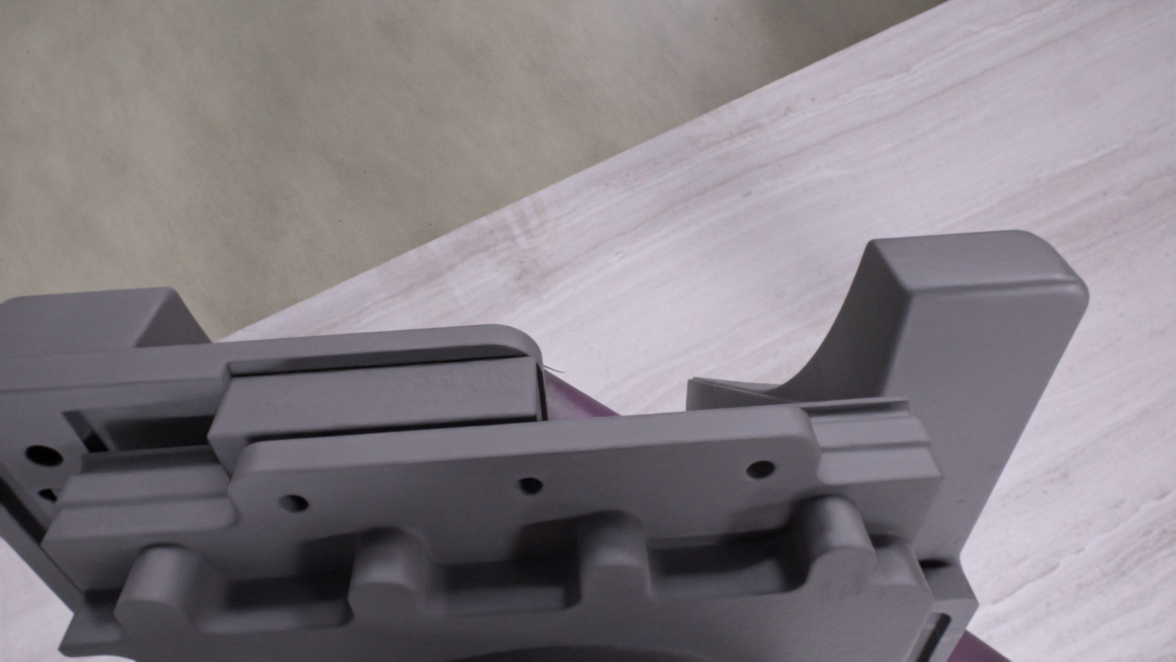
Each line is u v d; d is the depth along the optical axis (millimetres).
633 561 65
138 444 79
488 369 72
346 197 1089
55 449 76
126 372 72
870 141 379
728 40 1167
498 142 1117
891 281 81
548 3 1154
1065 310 81
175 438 79
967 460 97
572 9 1155
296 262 1071
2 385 71
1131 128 390
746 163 372
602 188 365
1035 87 390
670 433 64
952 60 388
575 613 70
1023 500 359
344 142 1100
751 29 1172
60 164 1066
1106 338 373
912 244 84
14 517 83
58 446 76
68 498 70
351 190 1091
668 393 354
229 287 1059
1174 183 388
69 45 1090
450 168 1106
